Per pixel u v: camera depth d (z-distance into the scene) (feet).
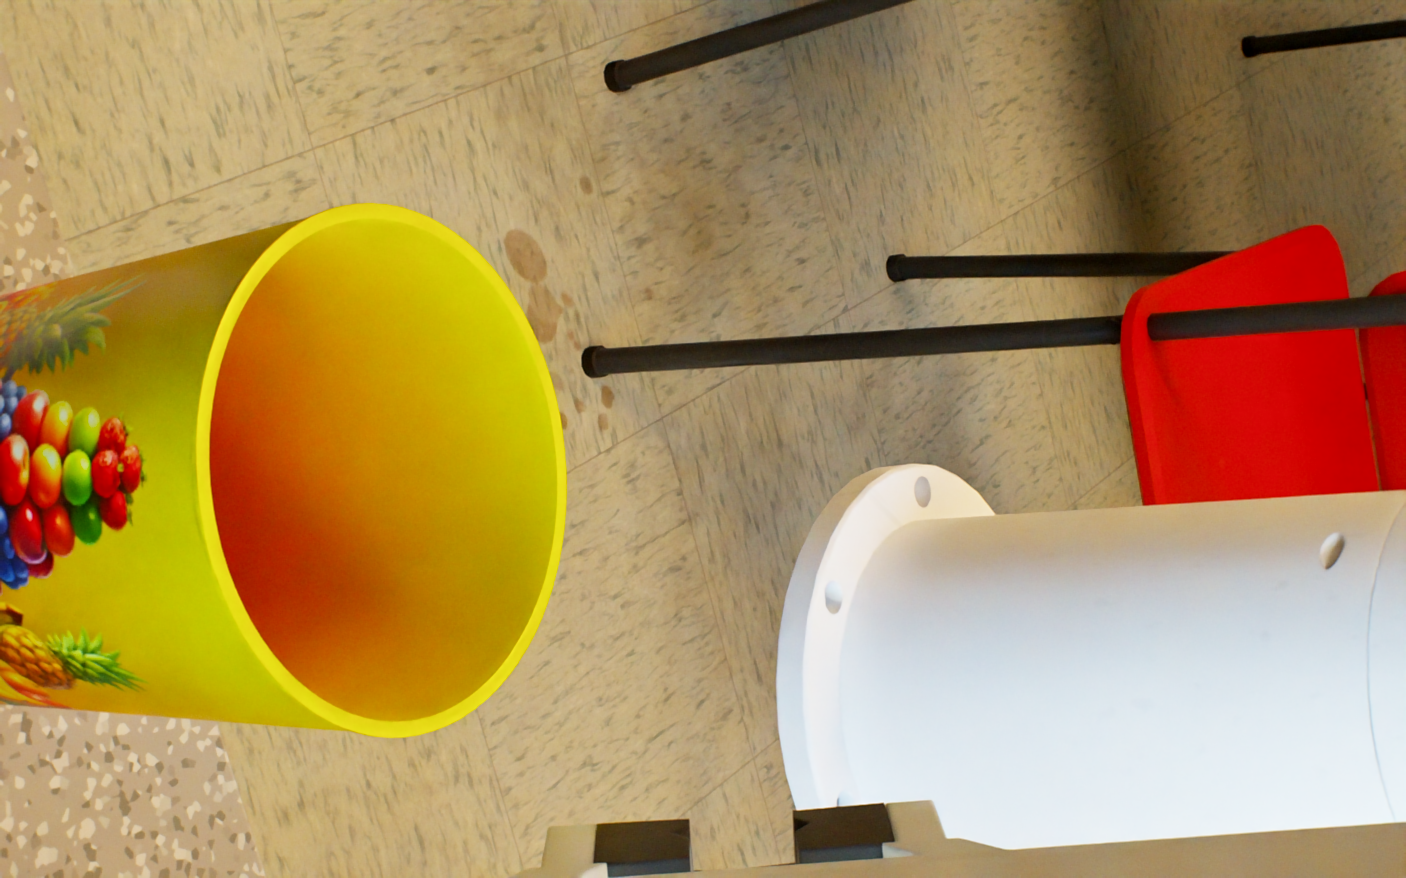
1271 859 0.709
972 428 8.479
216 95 5.935
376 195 6.330
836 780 2.293
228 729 5.829
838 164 7.959
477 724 6.486
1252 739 2.084
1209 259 7.298
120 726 1.704
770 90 7.697
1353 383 7.205
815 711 2.274
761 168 7.632
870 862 0.736
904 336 6.542
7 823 1.627
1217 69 10.133
